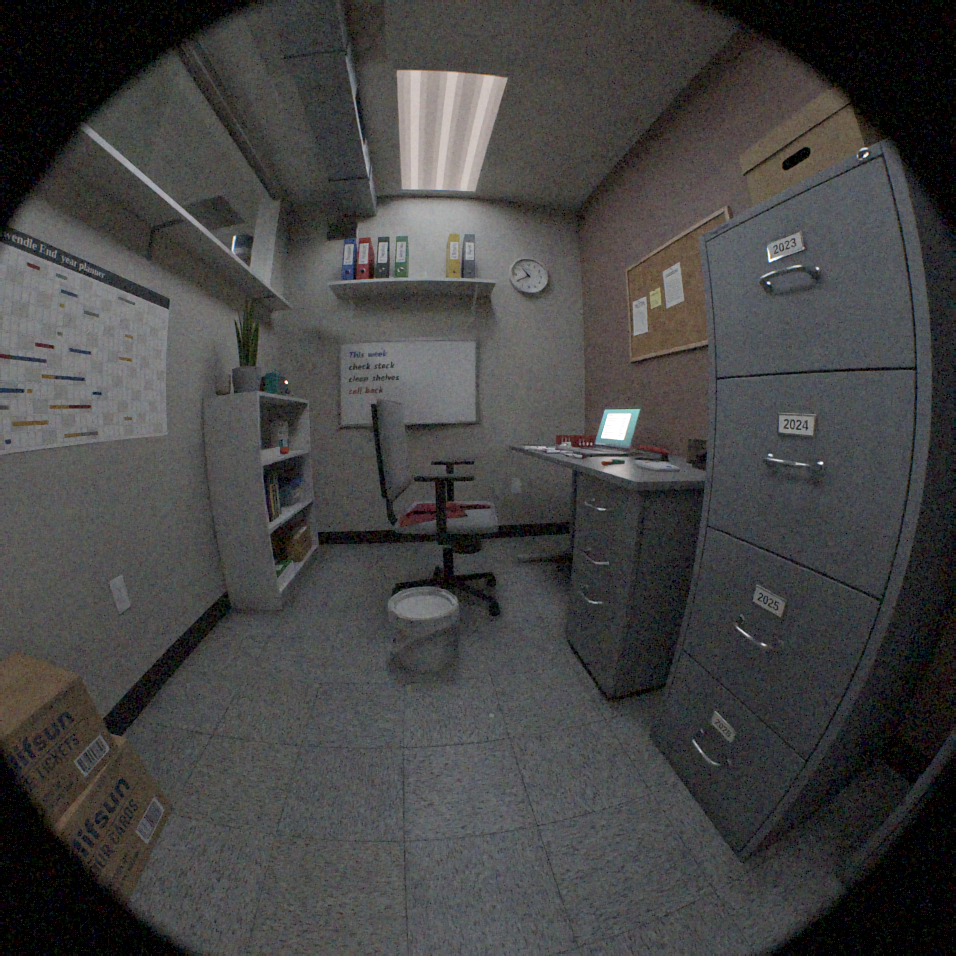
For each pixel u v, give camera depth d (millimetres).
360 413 2468
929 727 385
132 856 319
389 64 933
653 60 814
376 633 1478
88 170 405
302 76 807
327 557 2353
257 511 1496
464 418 2587
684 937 298
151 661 895
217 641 1267
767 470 536
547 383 2637
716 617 665
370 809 653
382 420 1438
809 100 467
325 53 710
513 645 1407
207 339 1340
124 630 793
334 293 2163
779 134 376
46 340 482
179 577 1161
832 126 266
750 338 535
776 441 510
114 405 796
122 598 806
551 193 2158
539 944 340
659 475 980
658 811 607
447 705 1060
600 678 1086
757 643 501
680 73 846
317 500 2546
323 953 294
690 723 698
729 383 612
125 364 823
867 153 194
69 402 601
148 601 945
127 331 803
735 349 580
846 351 343
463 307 2437
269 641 1333
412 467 2610
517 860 532
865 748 415
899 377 266
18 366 411
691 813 577
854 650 333
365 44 795
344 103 1030
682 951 273
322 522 2582
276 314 2143
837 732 325
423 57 914
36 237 360
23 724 234
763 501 548
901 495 280
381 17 665
